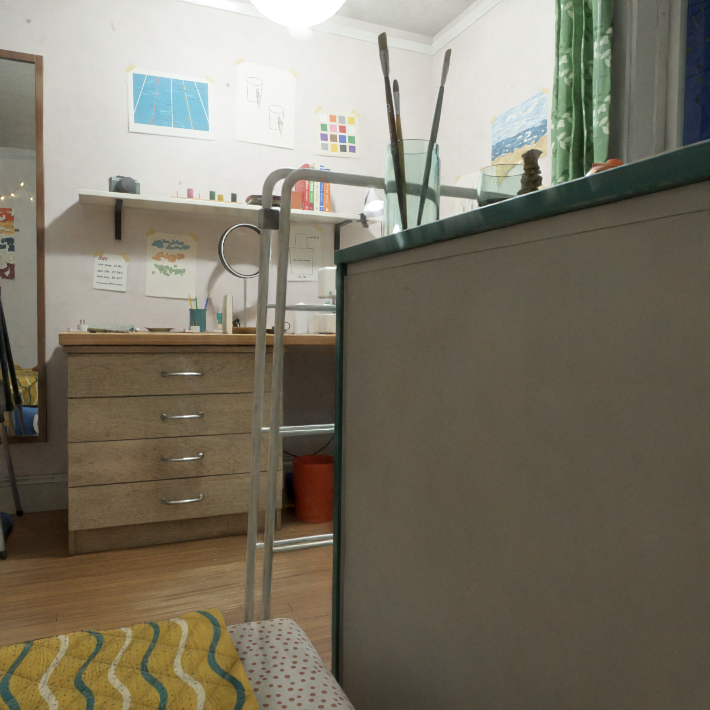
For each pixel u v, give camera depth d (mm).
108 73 2558
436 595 679
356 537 887
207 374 2177
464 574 627
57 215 2509
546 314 511
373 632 834
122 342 2024
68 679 693
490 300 584
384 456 800
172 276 2698
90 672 707
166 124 2656
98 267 2579
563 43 2106
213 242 2763
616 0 2018
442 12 2903
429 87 3159
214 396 2191
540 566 520
